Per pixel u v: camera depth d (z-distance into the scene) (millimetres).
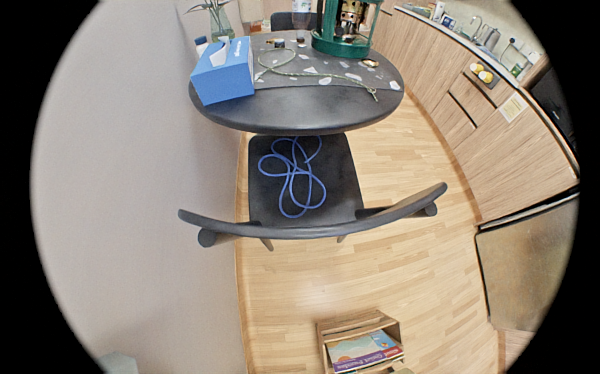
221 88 291
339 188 559
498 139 686
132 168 228
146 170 268
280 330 676
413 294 757
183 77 384
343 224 173
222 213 679
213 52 295
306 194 546
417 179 1109
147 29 195
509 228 589
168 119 340
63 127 84
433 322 663
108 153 170
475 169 915
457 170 1136
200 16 397
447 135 1156
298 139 647
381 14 1506
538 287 318
